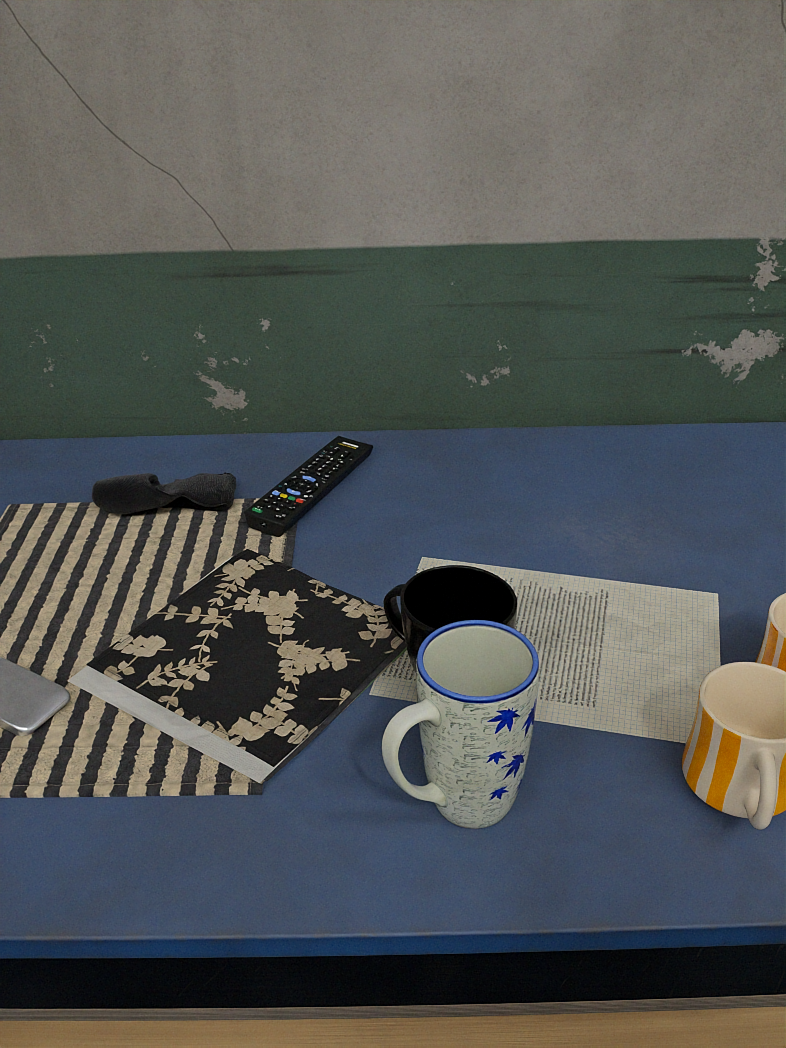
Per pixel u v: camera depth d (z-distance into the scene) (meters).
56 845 0.732
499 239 1.199
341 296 1.238
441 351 1.280
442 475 1.166
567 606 0.955
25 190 1.161
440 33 1.071
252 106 1.112
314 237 1.196
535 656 0.680
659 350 1.281
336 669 0.882
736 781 0.712
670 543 1.040
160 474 1.183
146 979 0.879
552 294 1.238
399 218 1.184
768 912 0.671
